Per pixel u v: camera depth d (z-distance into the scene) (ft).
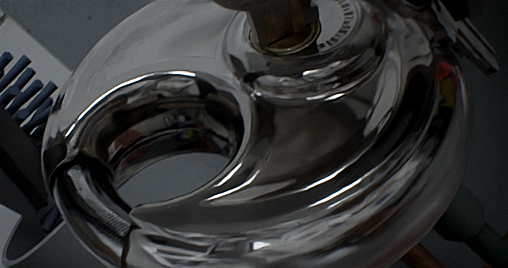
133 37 0.521
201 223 0.419
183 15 0.525
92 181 0.473
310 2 0.468
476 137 2.197
